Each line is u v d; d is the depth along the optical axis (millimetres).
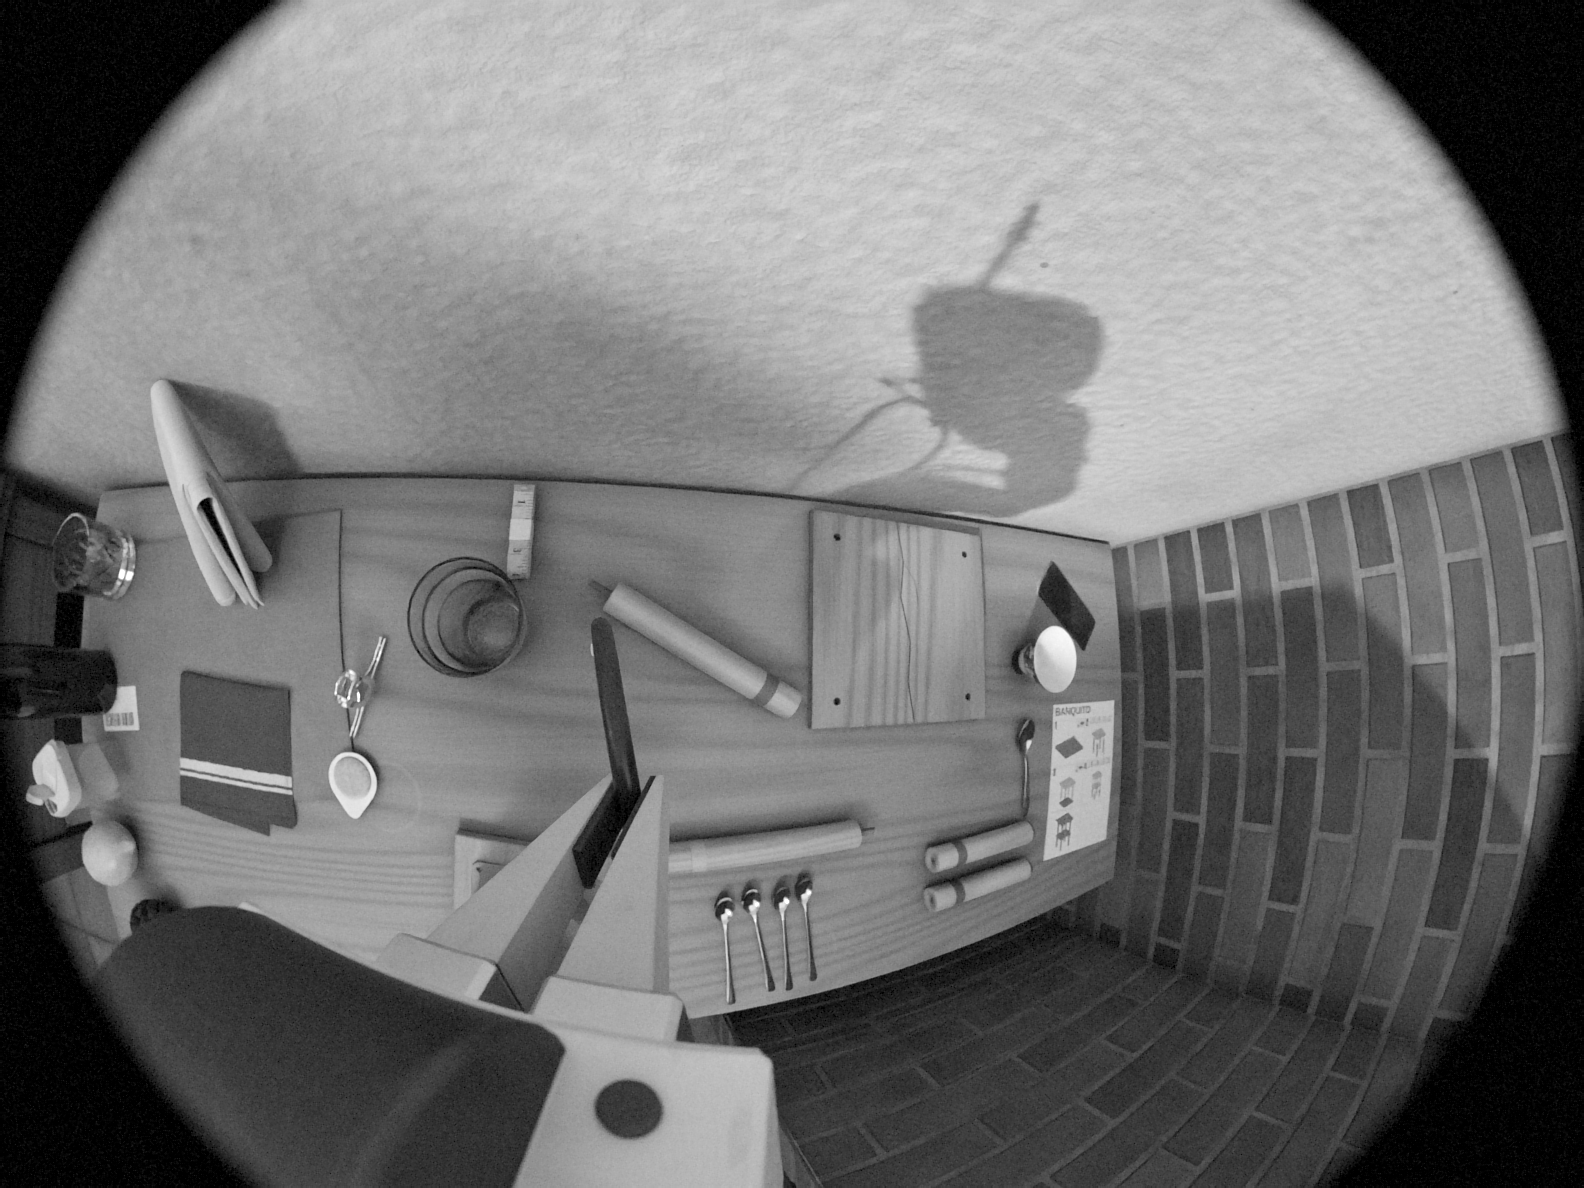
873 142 150
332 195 122
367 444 366
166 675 294
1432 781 296
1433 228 75
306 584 381
